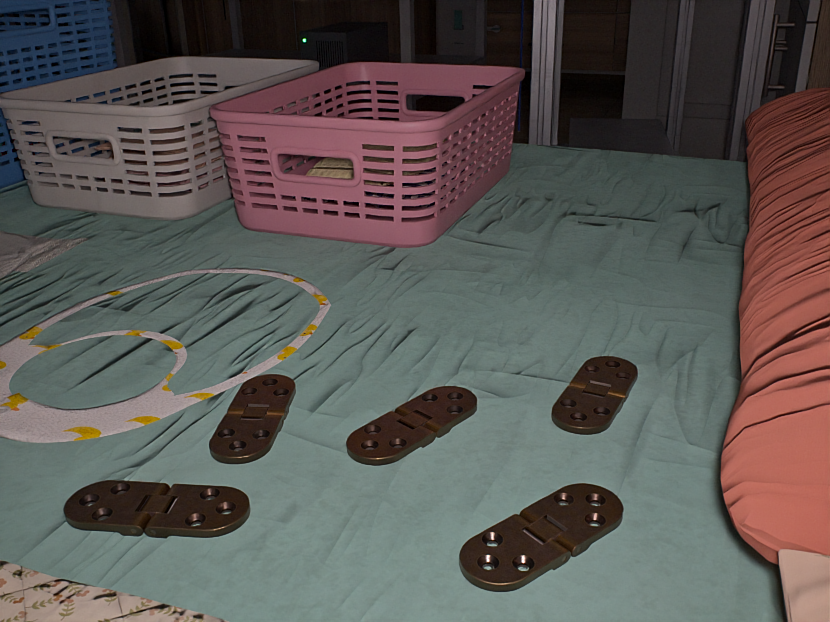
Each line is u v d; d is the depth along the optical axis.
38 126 0.733
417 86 0.881
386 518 0.351
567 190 0.793
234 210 0.757
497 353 0.488
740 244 0.647
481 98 0.691
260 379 0.453
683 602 0.304
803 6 1.481
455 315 0.538
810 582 0.234
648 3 2.339
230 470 0.386
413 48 2.899
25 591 0.304
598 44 3.867
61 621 0.289
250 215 0.694
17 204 0.790
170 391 0.454
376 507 0.358
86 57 4.818
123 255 0.654
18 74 0.836
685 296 0.558
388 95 0.896
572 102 3.829
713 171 0.832
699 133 2.427
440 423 0.408
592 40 3.870
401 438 0.397
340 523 0.349
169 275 0.611
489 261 0.625
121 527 0.343
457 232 0.687
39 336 0.522
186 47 4.351
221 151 0.760
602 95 3.974
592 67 3.918
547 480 0.373
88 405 0.443
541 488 0.368
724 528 0.341
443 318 0.534
